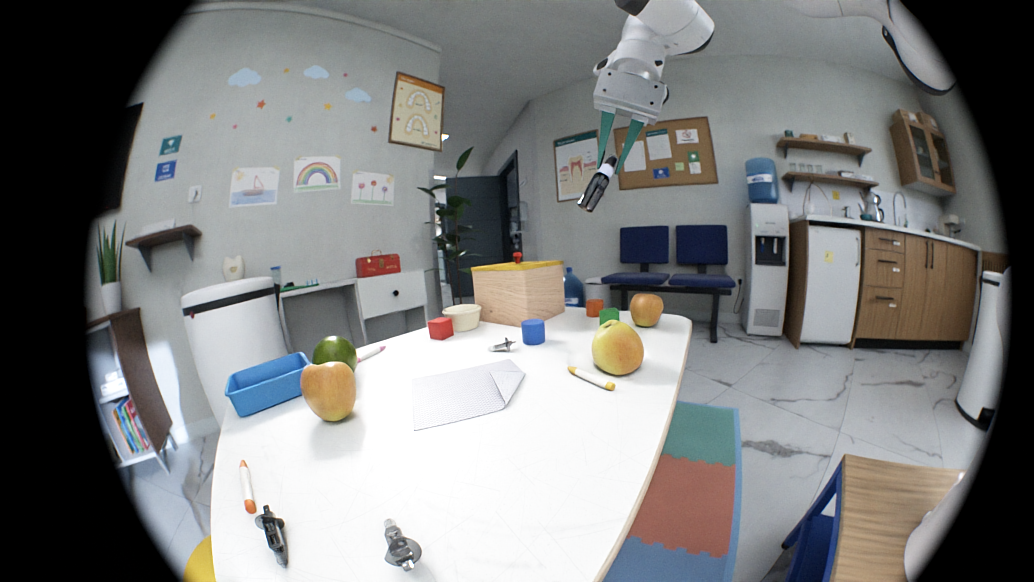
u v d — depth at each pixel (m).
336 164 1.081
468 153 1.354
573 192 2.582
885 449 0.268
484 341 0.485
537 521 0.127
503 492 0.152
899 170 0.615
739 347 1.451
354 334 1.215
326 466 0.145
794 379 0.933
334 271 1.177
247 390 0.169
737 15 0.830
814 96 1.012
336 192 1.122
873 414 0.443
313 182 0.986
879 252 0.755
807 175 1.203
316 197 1.022
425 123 1.534
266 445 0.138
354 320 1.158
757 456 0.583
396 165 1.426
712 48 1.343
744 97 1.438
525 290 0.539
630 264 2.416
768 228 1.404
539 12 1.198
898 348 0.696
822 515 0.201
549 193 2.745
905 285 0.614
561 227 2.748
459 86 2.138
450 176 5.414
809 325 1.194
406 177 1.507
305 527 0.079
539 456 0.190
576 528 0.120
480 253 4.179
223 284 0.307
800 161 1.322
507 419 0.244
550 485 0.158
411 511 0.125
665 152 1.994
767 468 0.518
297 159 0.868
